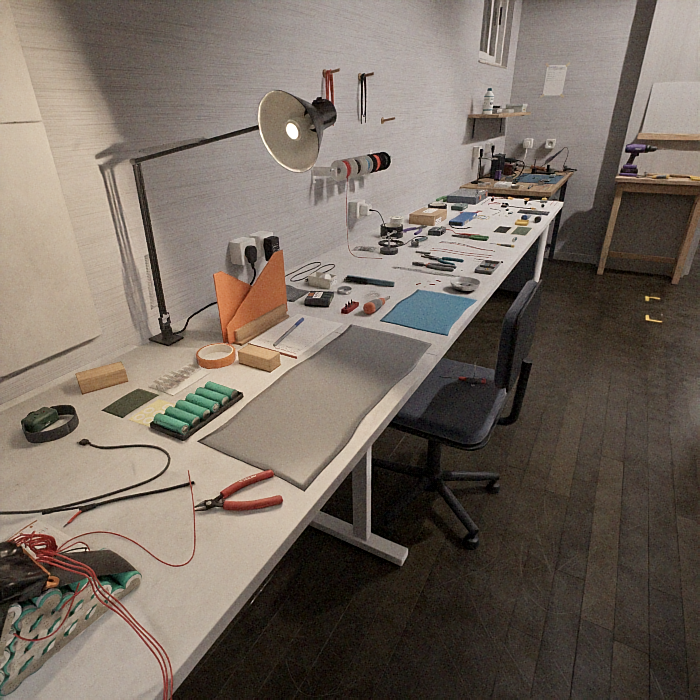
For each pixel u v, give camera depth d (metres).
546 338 2.837
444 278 1.583
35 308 0.940
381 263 1.742
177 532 0.648
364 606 1.333
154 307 1.130
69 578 0.507
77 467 0.769
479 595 1.358
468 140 3.203
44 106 0.897
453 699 1.121
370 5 1.801
